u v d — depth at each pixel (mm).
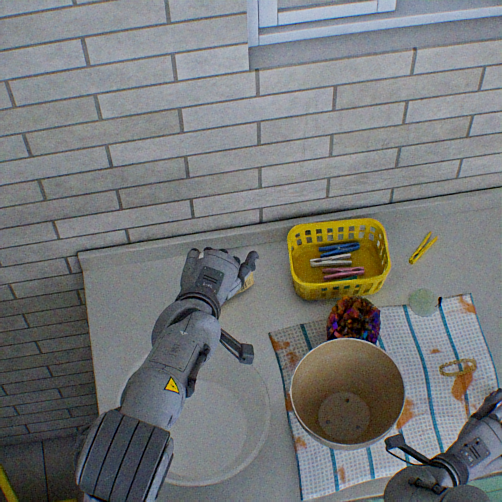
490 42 1598
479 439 1618
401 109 1716
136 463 1122
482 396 1839
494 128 1807
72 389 2465
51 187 1744
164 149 1707
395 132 1771
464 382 1853
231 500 1767
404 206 1961
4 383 2378
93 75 1518
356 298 1844
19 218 1807
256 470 1790
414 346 1887
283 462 1796
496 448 1618
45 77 1503
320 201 1923
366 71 1615
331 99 1664
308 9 1561
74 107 1574
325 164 1821
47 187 1742
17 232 1844
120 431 1135
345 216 1954
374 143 1790
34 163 1678
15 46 1435
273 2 1535
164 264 1972
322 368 1811
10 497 2417
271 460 1798
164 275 1962
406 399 1842
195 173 1780
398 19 1592
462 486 1335
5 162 1662
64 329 2194
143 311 1929
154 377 1235
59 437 2718
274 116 1678
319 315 1920
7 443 2701
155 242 1936
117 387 1863
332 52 1588
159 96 1587
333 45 1595
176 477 1740
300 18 1575
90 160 1698
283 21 1575
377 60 1596
